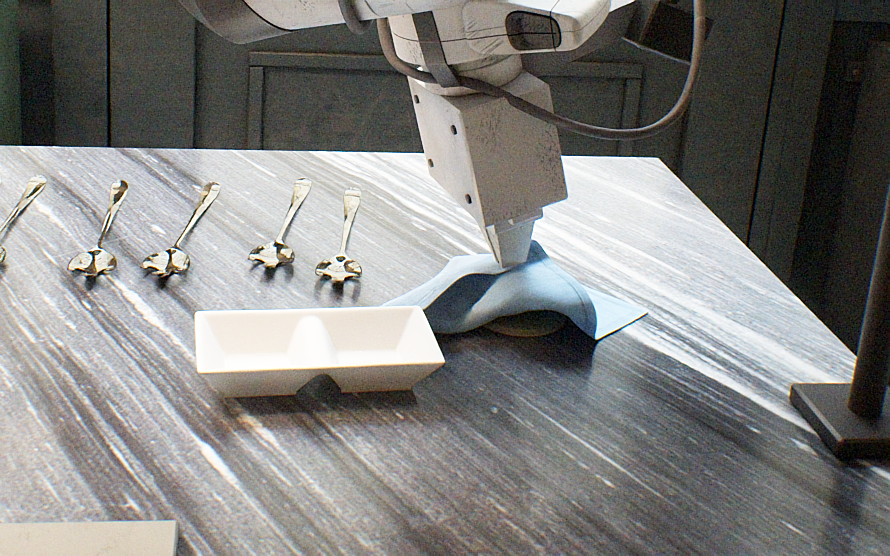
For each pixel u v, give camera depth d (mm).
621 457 614
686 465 610
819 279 1681
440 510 562
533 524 555
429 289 729
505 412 650
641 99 1575
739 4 1532
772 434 643
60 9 1462
